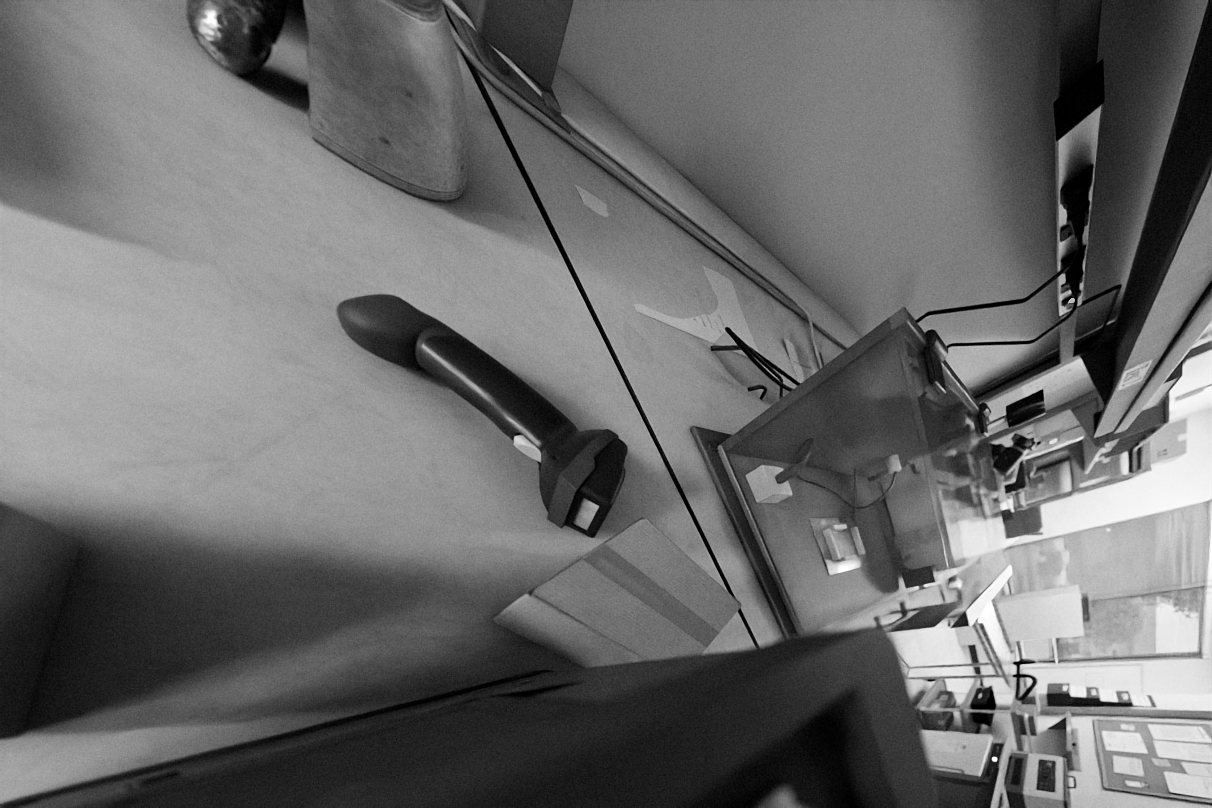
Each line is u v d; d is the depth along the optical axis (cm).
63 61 14.4
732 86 34.3
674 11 29.1
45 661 13.3
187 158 16.3
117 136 15.1
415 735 8.6
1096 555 359.1
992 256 64.3
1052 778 179.0
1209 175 25.0
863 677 6.8
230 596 16.4
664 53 31.1
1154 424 148.2
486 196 25.2
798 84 35.3
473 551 23.2
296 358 18.3
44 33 14.1
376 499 20.1
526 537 25.5
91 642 14.0
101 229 14.7
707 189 42.2
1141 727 253.8
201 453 16.1
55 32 14.3
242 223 17.3
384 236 21.1
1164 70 42.5
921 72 36.9
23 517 11.7
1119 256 73.4
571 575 18.9
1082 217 46.0
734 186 42.6
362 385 20.0
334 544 18.8
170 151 16.0
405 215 21.9
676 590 23.8
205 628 15.8
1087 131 39.2
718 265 43.0
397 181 21.3
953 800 196.9
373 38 16.9
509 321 25.7
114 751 14.1
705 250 41.5
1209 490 296.3
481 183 25.0
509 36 25.5
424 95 19.0
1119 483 322.8
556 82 29.6
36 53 14.0
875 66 35.5
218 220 16.8
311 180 19.1
